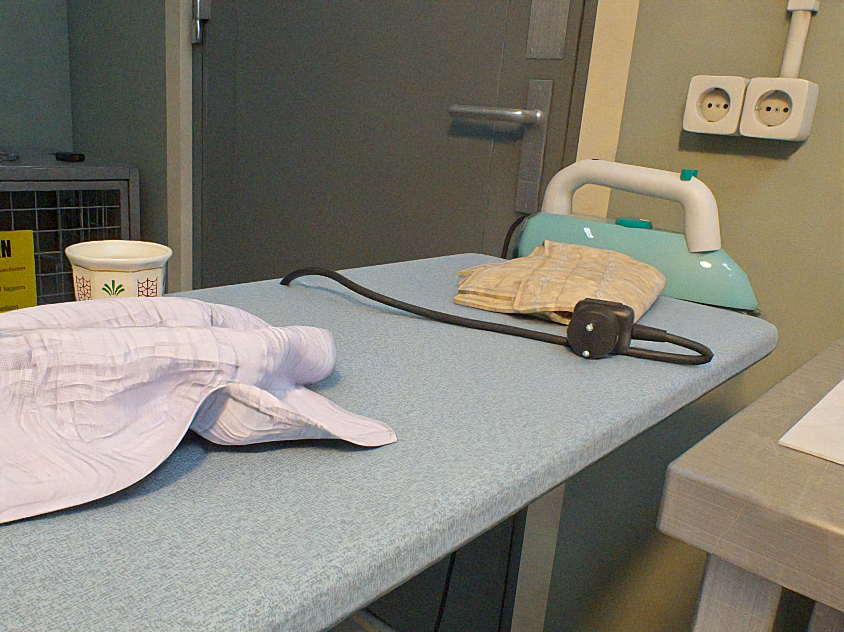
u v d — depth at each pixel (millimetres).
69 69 1992
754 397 920
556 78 1071
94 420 315
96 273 452
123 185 1734
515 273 660
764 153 869
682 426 989
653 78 943
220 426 328
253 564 259
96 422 316
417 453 355
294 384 411
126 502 290
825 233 839
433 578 1401
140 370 322
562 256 741
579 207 1041
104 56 1857
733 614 388
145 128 1780
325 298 626
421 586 1427
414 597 1445
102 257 495
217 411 328
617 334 517
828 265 842
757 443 401
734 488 348
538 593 1196
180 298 401
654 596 1056
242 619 234
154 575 248
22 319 361
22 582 239
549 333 581
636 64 955
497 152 1158
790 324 879
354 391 425
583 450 398
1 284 1583
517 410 419
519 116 1057
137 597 236
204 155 1689
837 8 799
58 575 244
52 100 1978
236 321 425
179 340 330
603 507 1089
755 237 890
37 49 1920
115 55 1821
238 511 291
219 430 328
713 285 776
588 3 1018
